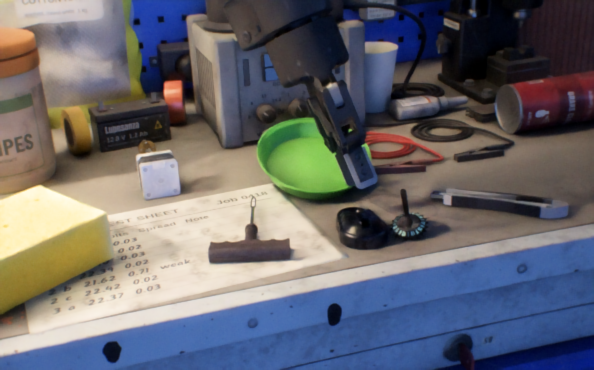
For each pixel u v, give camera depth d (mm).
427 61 1448
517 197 862
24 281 724
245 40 811
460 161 997
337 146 850
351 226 802
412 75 1369
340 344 786
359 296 746
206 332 710
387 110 1201
